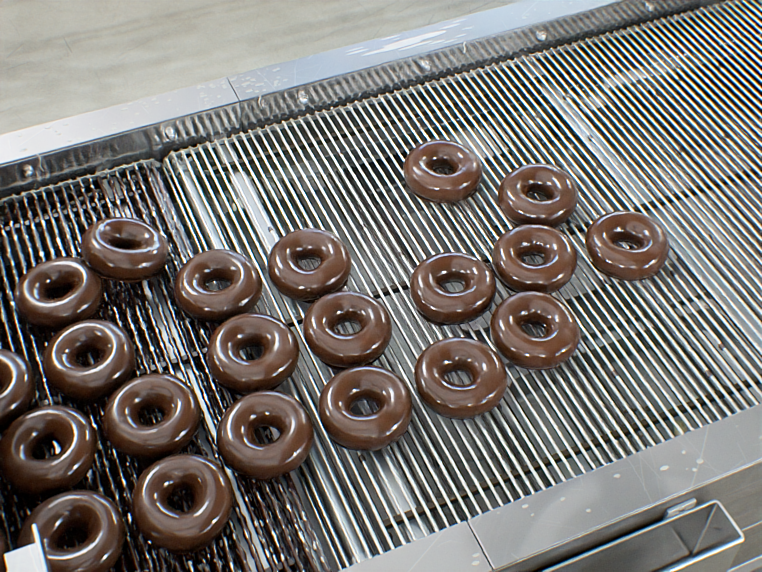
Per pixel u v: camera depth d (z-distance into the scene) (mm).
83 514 975
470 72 1445
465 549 933
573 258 1187
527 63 1462
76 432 1027
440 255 1184
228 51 2951
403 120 1395
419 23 3043
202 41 2980
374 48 1405
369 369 1080
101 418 1076
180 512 978
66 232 1245
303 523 1008
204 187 1358
